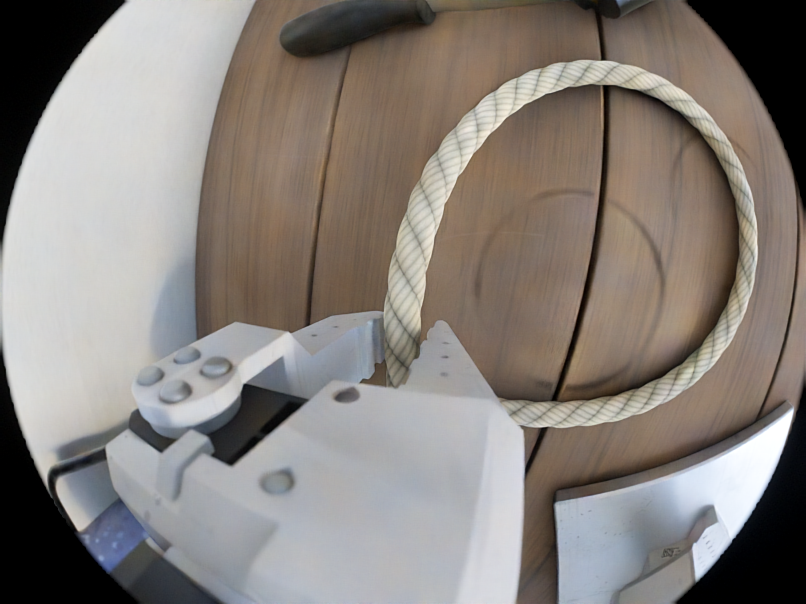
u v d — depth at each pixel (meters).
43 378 0.105
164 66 0.146
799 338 0.063
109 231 0.157
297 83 0.168
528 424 0.131
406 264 0.099
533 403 0.134
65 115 0.084
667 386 0.102
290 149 0.176
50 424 0.105
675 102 0.082
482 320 0.144
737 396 0.091
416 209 0.100
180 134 0.189
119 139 0.140
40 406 0.098
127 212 0.168
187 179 0.210
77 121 0.097
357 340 0.103
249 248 0.201
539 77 0.101
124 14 0.078
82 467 0.114
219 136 0.205
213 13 0.155
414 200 0.102
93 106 0.105
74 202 0.121
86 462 0.119
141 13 0.093
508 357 0.142
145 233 0.188
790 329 0.068
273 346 0.062
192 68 0.170
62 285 0.124
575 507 0.122
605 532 0.115
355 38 0.137
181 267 0.227
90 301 0.150
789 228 0.063
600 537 0.116
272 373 0.068
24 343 0.088
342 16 0.118
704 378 0.101
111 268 0.165
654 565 0.088
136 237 0.181
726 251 0.090
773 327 0.077
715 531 0.069
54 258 0.113
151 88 0.146
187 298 0.239
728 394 0.094
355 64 0.151
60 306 0.123
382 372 0.171
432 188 0.101
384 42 0.142
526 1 0.101
